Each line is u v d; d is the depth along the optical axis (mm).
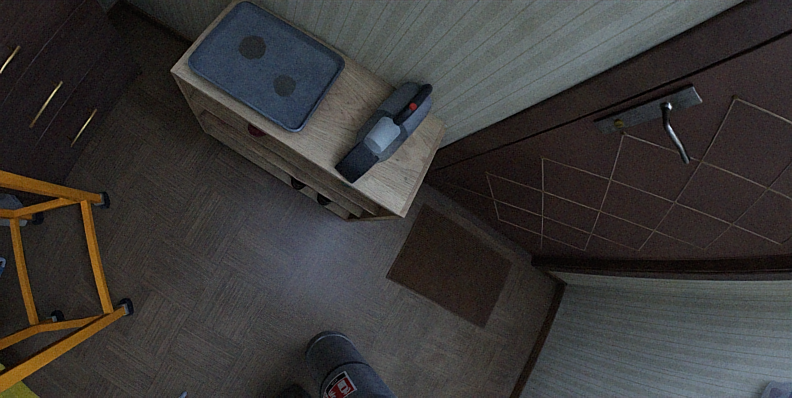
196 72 713
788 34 164
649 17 314
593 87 472
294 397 1023
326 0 686
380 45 737
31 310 777
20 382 552
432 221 1410
